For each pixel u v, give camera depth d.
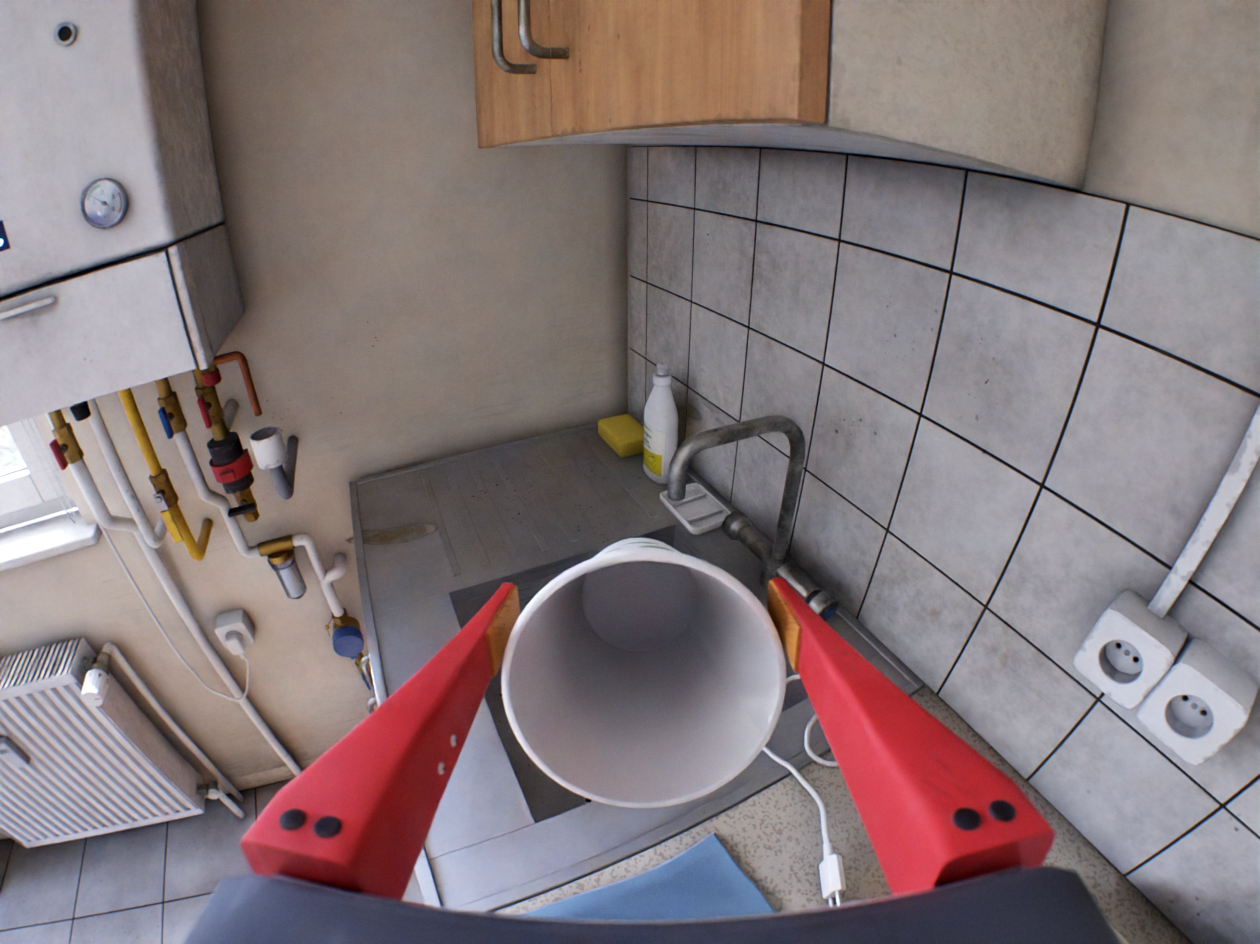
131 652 0.916
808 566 0.758
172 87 0.441
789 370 0.701
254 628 1.039
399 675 0.619
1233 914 0.238
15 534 0.731
